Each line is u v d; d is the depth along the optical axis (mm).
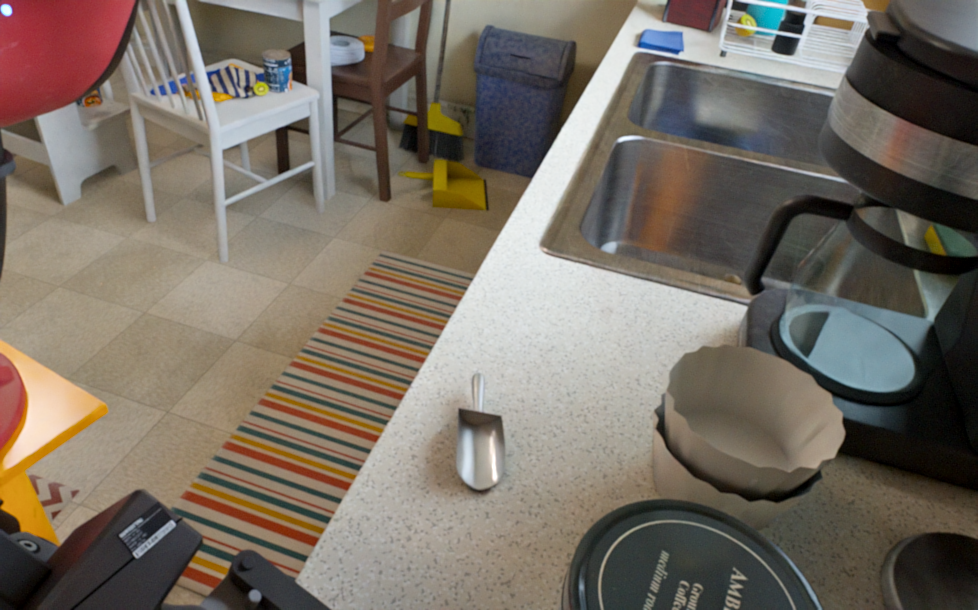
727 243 1183
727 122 1459
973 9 524
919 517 585
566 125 1149
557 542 537
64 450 1676
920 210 491
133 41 3492
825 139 557
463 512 551
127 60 2133
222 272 2270
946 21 489
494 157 2948
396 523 538
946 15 503
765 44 1597
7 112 437
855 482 609
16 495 646
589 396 663
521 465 592
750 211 1142
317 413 1828
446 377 667
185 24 1836
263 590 270
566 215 917
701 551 360
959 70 444
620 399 664
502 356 697
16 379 619
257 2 2312
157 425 1759
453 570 511
